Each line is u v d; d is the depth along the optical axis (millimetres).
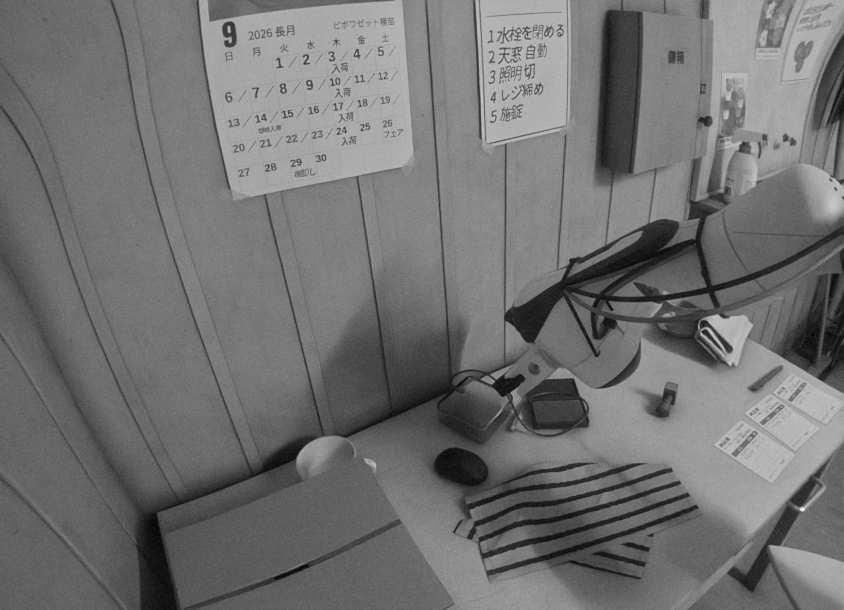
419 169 866
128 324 720
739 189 1219
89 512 586
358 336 943
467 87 849
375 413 1044
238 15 624
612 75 977
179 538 645
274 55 673
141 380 764
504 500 822
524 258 1082
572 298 560
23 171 562
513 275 1080
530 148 969
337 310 897
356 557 624
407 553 626
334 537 652
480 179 939
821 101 1541
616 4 931
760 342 1987
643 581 687
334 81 730
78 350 689
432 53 789
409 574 600
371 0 706
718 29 1088
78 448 630
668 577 684
